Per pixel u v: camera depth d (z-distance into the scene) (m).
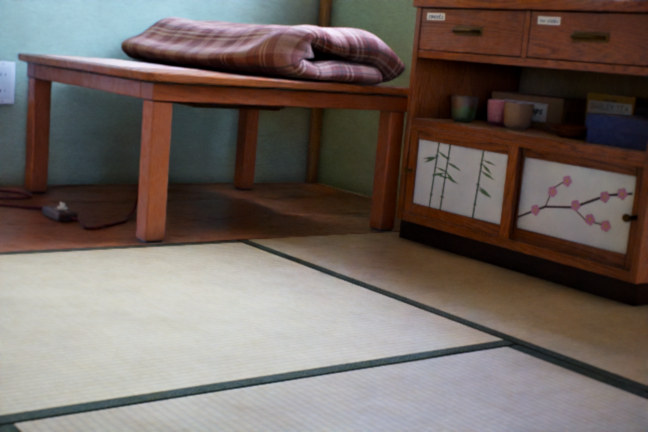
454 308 2.032
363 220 3.017
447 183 2.624
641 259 2.161
